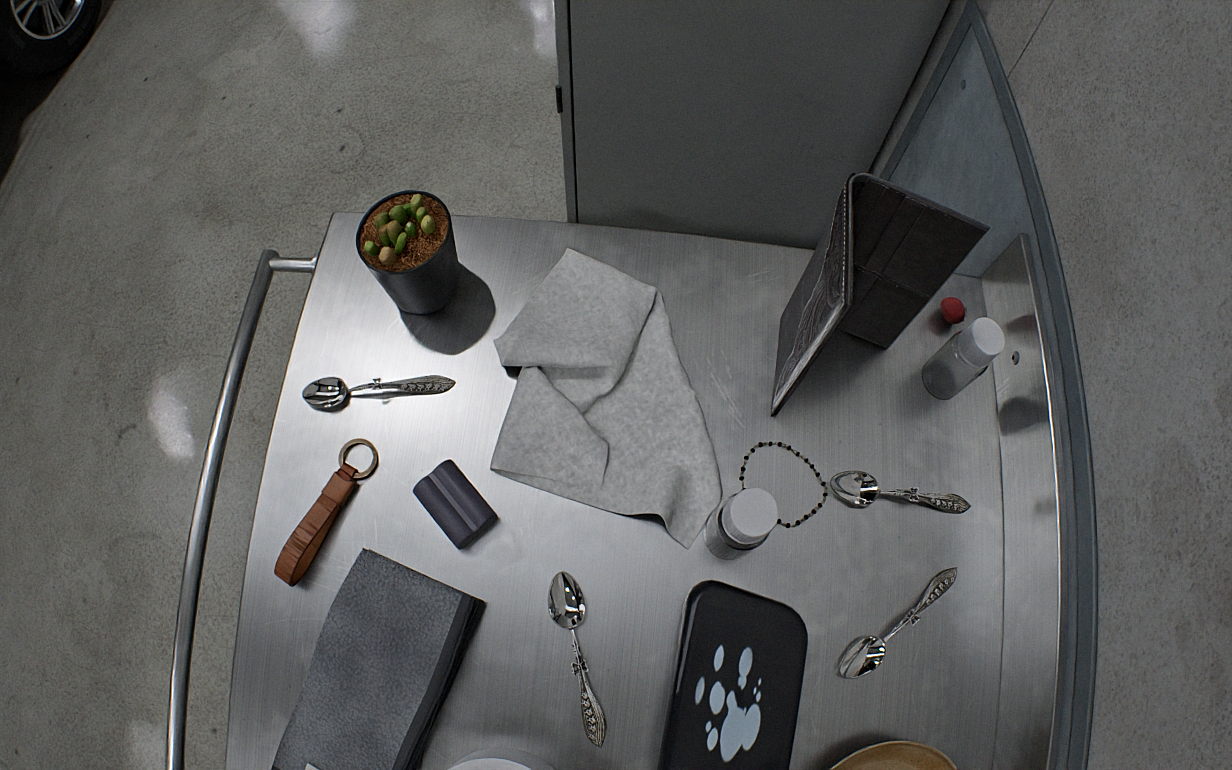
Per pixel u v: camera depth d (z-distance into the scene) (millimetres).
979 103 579
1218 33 233
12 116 1871
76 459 1399
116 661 1234
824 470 511
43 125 1830
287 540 460
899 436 521
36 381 1470
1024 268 492
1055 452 434
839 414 526
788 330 509
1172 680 268
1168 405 316
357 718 416
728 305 556
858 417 526
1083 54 390
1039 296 479
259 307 564
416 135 1729
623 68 800
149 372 1485
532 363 514
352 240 573
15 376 1473
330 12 1936
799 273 568
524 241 573
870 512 500
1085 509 390
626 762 436
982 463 514
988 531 494
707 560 487
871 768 428
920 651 463
